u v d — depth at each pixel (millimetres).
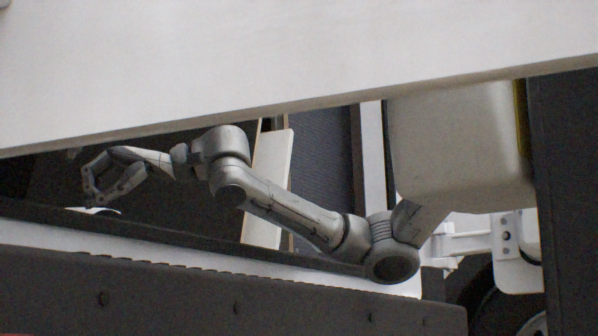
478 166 1190
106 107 636
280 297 1500
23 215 1198
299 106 596
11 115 668
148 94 624
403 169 1239
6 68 676
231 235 1991
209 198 2060
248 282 1416
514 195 1282
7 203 1170
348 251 1743
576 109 1148
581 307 1115
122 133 642
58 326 1030
